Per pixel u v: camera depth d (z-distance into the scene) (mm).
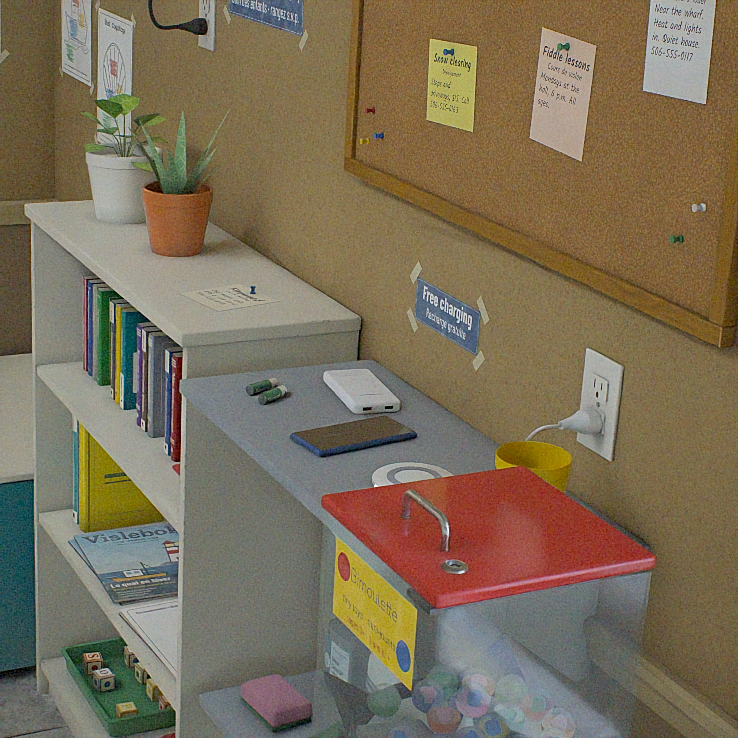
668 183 1665
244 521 2379
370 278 2325
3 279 3745
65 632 3198
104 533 2995
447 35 2038
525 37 1878
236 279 2506
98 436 2683
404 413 2132
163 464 2571
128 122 3215
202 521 2346
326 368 2290
